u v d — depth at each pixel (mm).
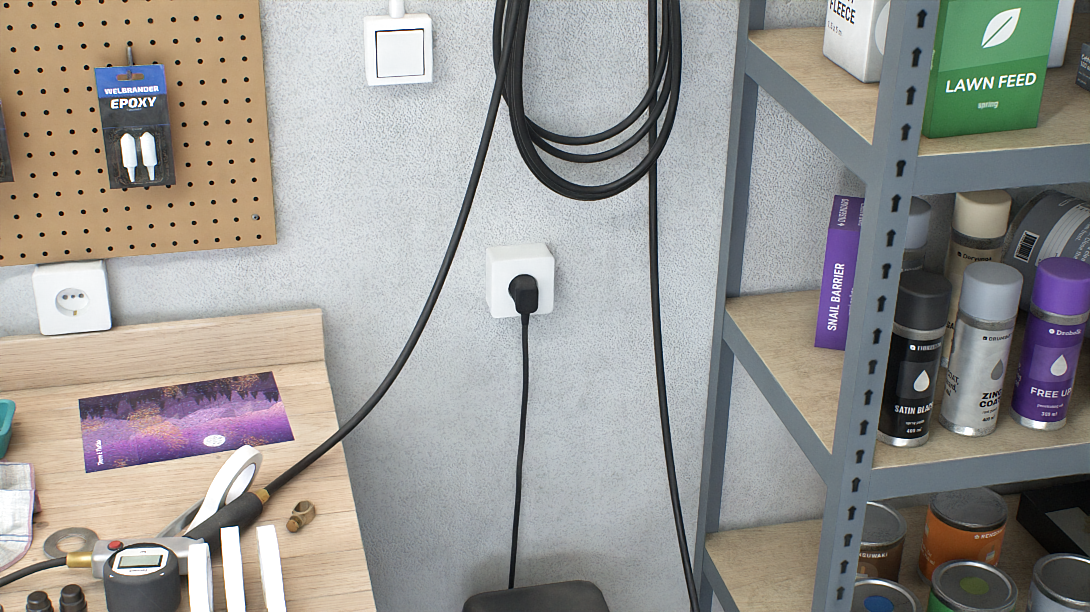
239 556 1412
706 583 2260
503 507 2122
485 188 1882
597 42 1825
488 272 1918
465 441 2054
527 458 2092
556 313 1992
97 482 1642
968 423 1713
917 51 1423
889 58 1443
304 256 1868
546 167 1791
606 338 2029
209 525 1511
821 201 2006
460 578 2164
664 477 2164
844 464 1643
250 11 1685
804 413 1761
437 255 1911
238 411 1779
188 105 1719
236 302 1876
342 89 1778
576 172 1901
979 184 1513
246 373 1860
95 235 1767
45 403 1788
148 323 1862
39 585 1481
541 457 2097
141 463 1676
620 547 2206
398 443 2031
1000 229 1771
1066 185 2087
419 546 2120
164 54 1685
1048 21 1499
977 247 1778
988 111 1528
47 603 1412
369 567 2117
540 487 2121
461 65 1799
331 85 1773
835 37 1717
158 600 1413
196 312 1870
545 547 2174
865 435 1630
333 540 1556
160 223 1778
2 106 1670
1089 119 1583
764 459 2192
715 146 1930
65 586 1424
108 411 1774
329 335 1929
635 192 1934
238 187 1780
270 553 1415
